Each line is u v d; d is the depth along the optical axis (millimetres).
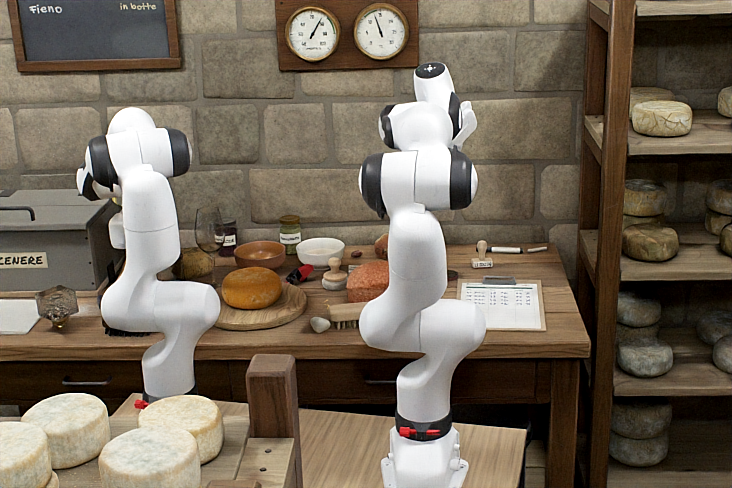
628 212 2764
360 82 2829
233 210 2985
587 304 2969
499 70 2797
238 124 2890
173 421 1168
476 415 2900
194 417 1175
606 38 2695
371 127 2874
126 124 2126
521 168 2893
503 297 2579
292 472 1208
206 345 2392
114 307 2096
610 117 2431
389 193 1804
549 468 2512
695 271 2563
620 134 2445
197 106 2883
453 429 2086
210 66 2835
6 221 2626
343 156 2910
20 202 2781
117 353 2411
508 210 2940
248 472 1152
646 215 2753
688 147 2448
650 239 2603
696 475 2879
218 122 2891
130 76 2858
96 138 2053
